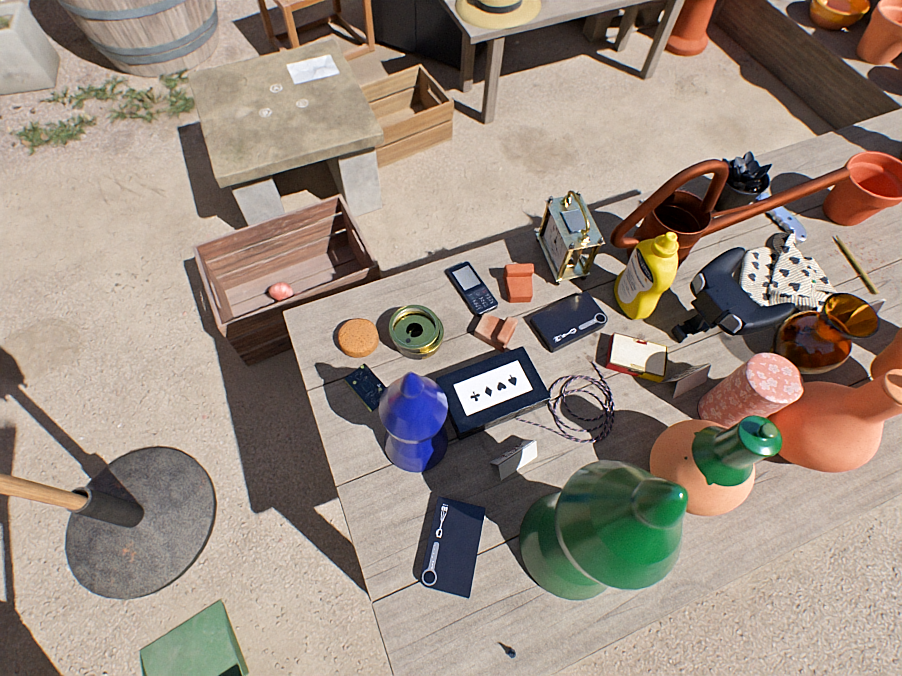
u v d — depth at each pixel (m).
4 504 1.552
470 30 1.990
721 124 2.416
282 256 1.910
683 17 2.576
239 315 1.867
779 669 1.364
